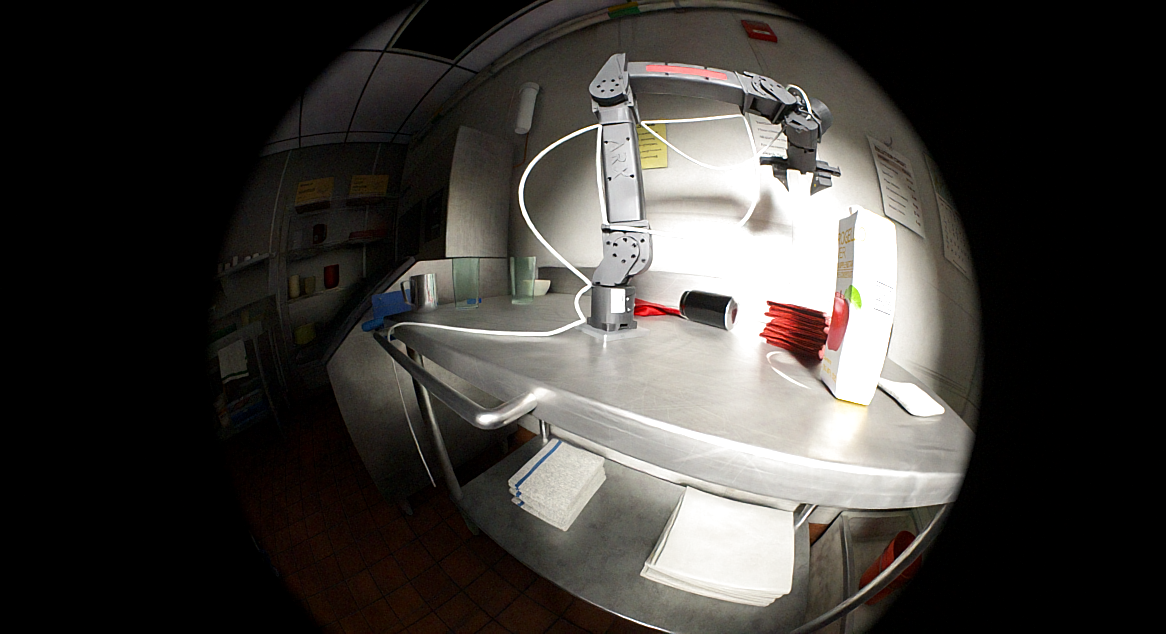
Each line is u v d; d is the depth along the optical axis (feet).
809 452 0.340
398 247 3.319
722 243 1.958
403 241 3.062
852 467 0.264
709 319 1.420
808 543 1.387
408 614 0.965
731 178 1.703
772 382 0.667
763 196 1.603
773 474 0.367
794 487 0.343
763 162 0.935
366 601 0.761
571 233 2.743
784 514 1.597
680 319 1.633
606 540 1.946
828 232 1.346
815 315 0.892
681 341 1.079
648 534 2.003
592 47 1.619
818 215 1.353
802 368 0.797
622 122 0.771
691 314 1.521
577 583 1.480
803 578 1.009
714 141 1.634
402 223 3.079
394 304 1.990
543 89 2.253
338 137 2.142
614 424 0.535
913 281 0.776
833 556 1.151
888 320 0.350
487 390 0.778
